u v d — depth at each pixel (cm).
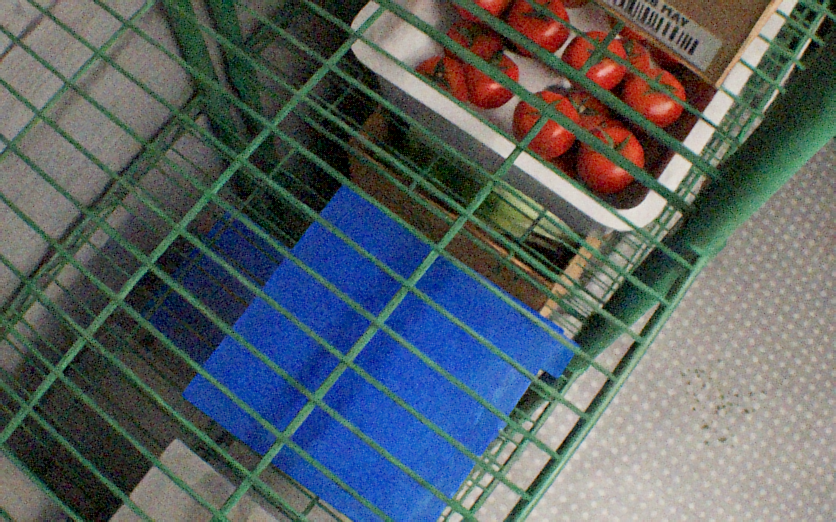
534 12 91.0
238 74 99.5
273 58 112.0
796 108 36.5
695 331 191.6
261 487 47.1
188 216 52.0
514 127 88.5
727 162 53.4
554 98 87.8
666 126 89.6
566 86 99.5
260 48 103.8
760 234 199.2
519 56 100.5
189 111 97.9
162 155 52.8
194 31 84.7
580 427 48.7
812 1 58.2
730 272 196.1
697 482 181.5
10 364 101.0
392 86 92.1
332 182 166.2
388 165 125.1
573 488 180.6
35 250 91.0
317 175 156.4
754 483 181.7
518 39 56.1
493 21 56.4
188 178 52.4
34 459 124.4
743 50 54.0
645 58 96.5
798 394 187.9
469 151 94.5
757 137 48.0
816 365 190.1
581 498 180.0
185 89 97.9
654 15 53.9
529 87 99.3
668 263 55.4
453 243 122.3
